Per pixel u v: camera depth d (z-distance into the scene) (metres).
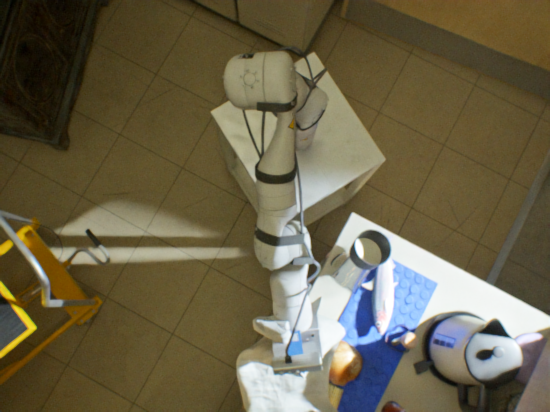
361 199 2.388
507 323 1.407
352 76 2.471
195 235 2.365
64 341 2.300
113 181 2.400
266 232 1.030
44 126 2.210
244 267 2.345
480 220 2.374
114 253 2.354
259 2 2.118
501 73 2.389
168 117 2.443
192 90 2.462
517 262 2.348
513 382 1.386
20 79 1.985
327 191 1.598
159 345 2.297
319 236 2.364
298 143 1.538
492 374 1.173
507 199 2.388
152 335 2.304
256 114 1.632
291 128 0.941
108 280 2.337
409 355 1.396
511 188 2.395
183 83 2.466
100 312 2.318
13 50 1.873
